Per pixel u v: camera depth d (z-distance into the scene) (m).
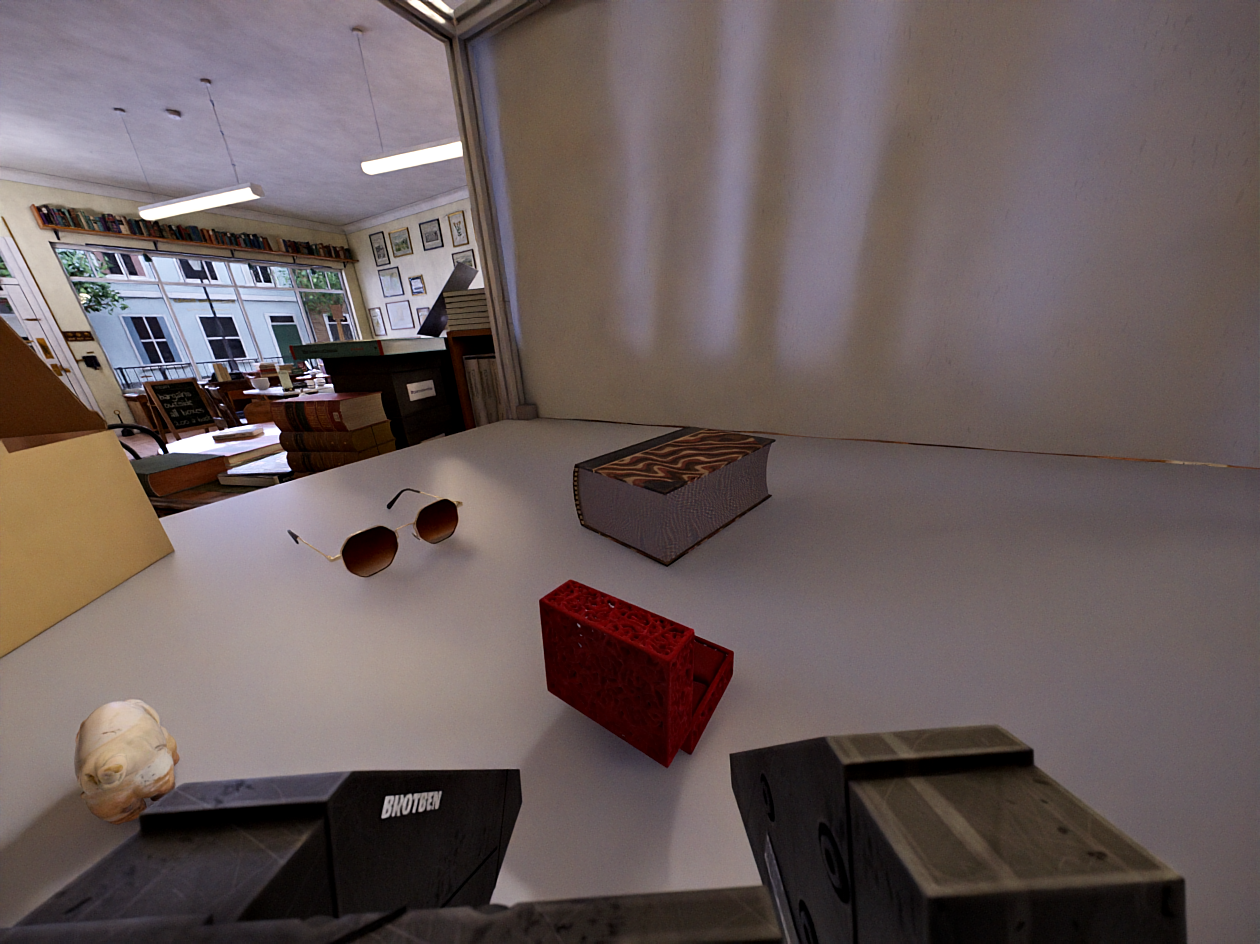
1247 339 0.463
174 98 3.918
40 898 0.160
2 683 0.269
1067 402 0.548
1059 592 0.295
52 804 0.193
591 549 0.392
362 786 0.058
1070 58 0.461
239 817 0.052
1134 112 0.447
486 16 0.728
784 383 0.727
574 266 0.860
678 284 0.764
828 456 0.616
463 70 0.788
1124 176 0.464
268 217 7.398
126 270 6.131
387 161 3.451
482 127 0.839
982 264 0.551
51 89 3.686
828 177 0.601
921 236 0.571
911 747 0.053
